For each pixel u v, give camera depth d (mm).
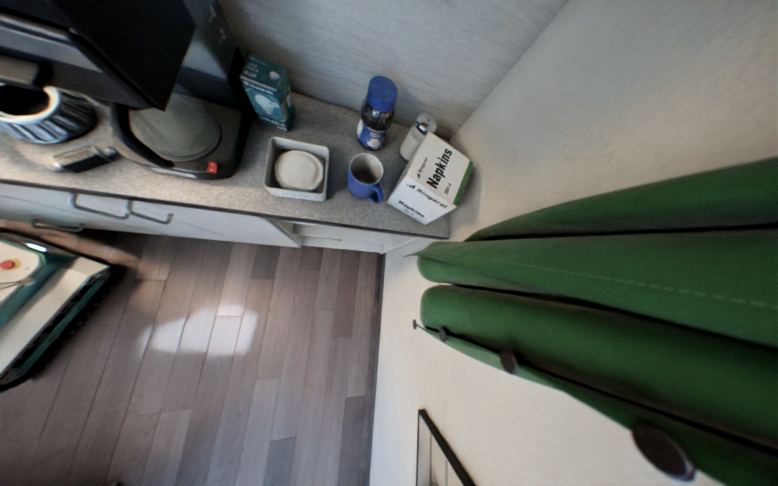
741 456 78
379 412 1048
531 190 352
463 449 434
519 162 384
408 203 492
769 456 77
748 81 168
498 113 456
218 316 1072
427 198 434
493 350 206
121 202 486
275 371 1106
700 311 86
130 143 274
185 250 1080
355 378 1225
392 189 554
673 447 82
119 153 380
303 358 1159
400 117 584
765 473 73
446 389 518
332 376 1188
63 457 826
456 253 239
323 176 495
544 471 279
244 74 370
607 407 108
